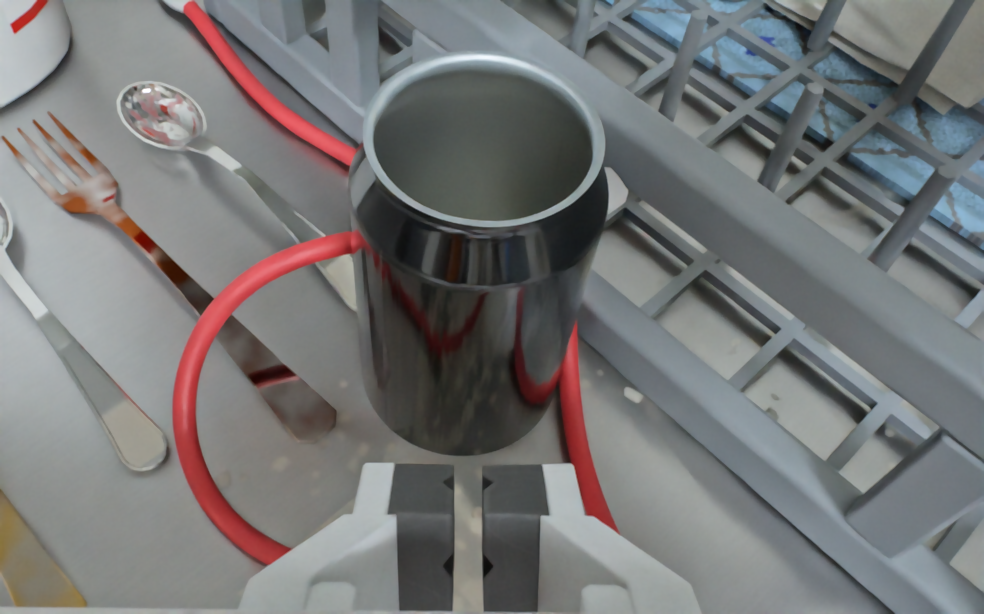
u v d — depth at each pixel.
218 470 0.282
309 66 0.358
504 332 0.219
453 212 0.281
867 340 0.210
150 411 0.293
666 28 0.406
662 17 0.410
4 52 0.350
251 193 0.347
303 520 0.274
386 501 0.129
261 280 0.270
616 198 0.242
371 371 0.265
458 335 0.219
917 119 0.378
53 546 0.266
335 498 0.278
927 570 0.250
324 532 0.121
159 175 0.350
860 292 0.207
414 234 0.200
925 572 0.250
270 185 0.350
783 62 0.389
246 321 0.314
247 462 0.284
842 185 0.354
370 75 0.335
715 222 0.227
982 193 0.353
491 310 0.209
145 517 0.272
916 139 0.365
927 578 0.249
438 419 0.259
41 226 0.334
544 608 0.128
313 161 0.358
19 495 0.275
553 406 0.299
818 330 0.221
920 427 0.290
